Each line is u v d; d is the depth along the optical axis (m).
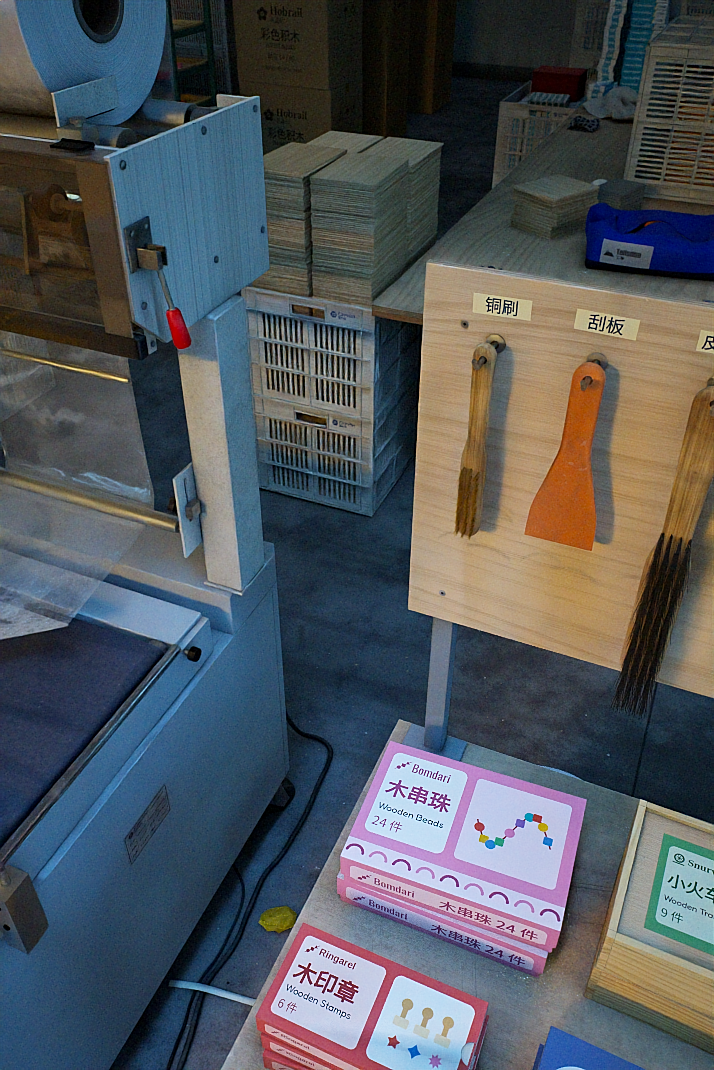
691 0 4.331
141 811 1.306
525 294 0.744
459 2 8.255
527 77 8.382
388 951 0.949
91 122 1.025
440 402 0.838
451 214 5.258
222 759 1.541
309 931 0.880
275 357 2.629
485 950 0.930
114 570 1.487
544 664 2.319
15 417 3.327
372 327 2.425
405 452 3.023
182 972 1.672
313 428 2.721
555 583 0.906
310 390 2.639
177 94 4.945
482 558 0.926
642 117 2.958
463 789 0.996
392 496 2.927
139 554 1.491
